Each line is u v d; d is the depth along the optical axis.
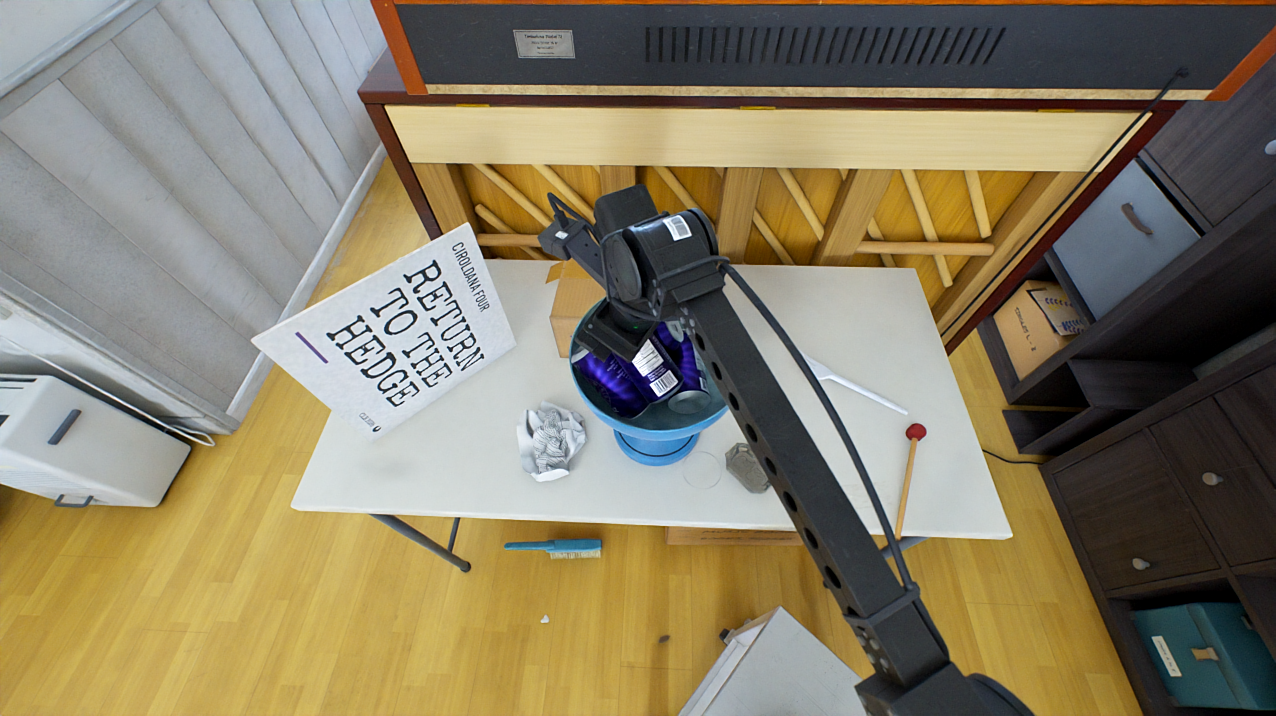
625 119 0.873
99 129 1.273
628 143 0.912
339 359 0.715
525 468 0.827
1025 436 1.638
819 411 0.894
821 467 0.339
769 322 0.373
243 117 1.709
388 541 1.492
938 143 0.885
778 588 1.403
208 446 1.676
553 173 1.025
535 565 1.447
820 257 1.139
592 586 1.413
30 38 1.140
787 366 0.949
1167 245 1.216
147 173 1.395
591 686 1.280
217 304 1.628
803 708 0.744
